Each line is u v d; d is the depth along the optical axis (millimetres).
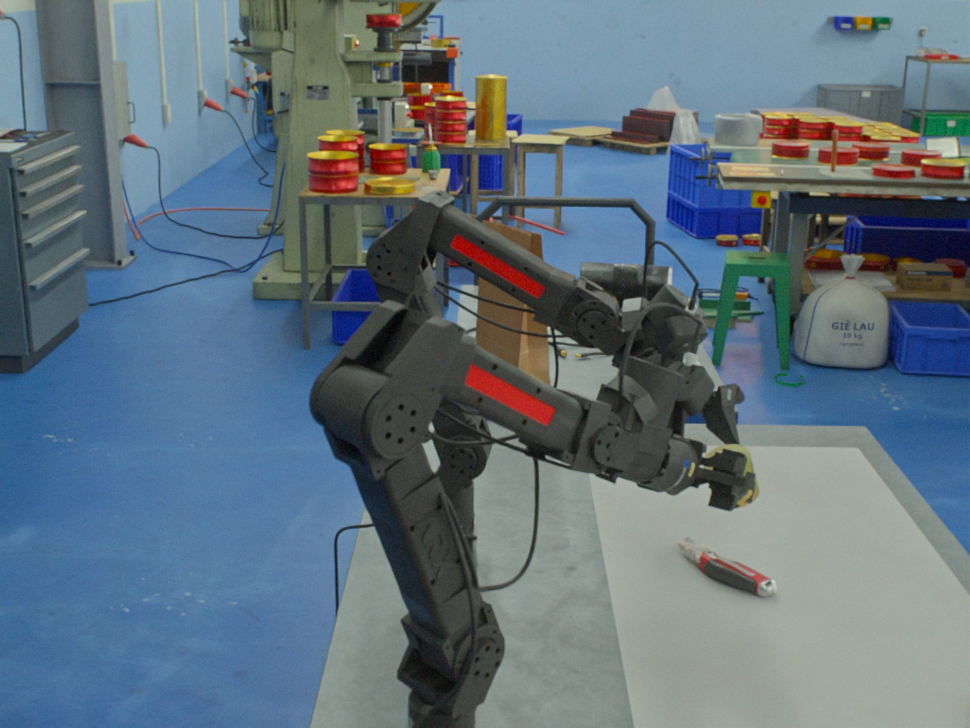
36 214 4639
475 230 1439
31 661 2787
